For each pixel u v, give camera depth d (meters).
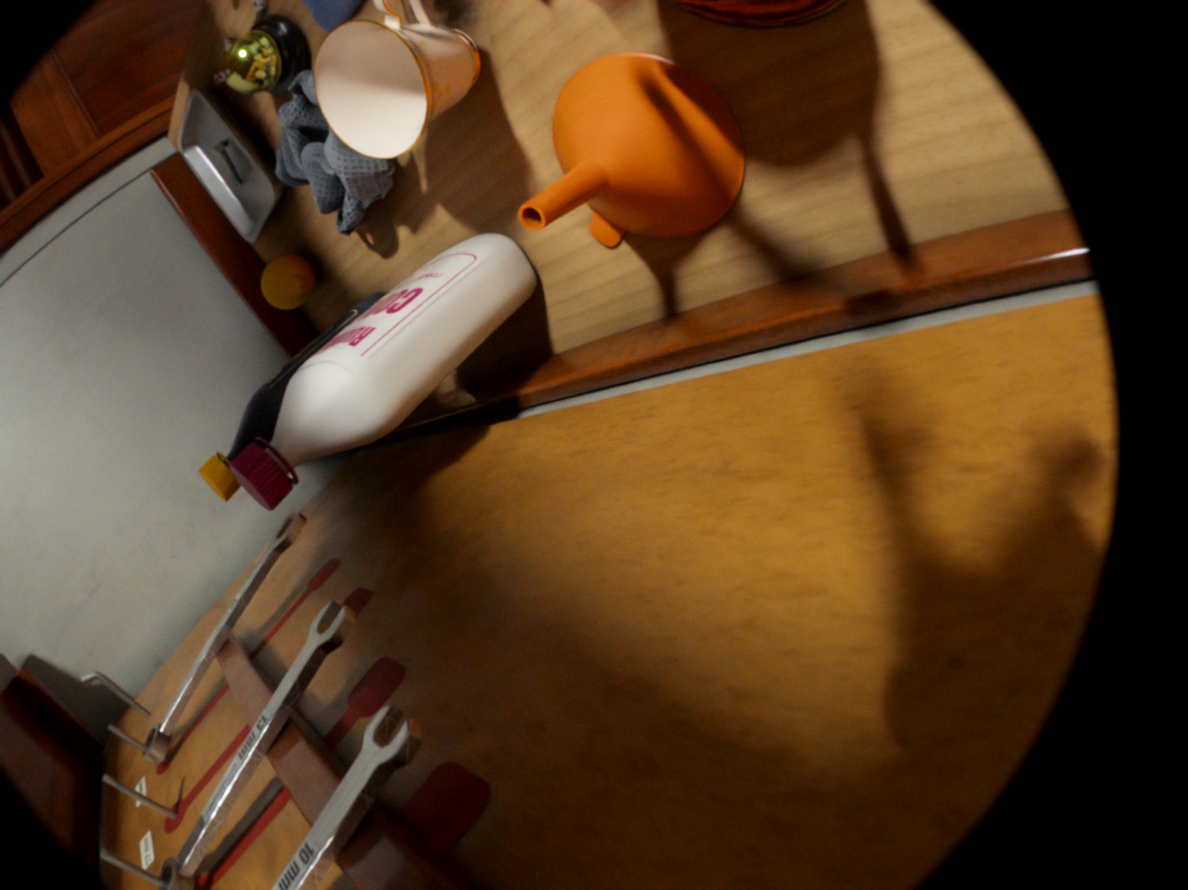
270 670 0.311
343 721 0.218
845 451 0.162
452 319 0.346
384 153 0.294
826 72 0.184
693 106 0.230
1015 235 0.153
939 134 0.165
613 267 0.358
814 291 0.250
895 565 0.116
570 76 0.269
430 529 0.334
